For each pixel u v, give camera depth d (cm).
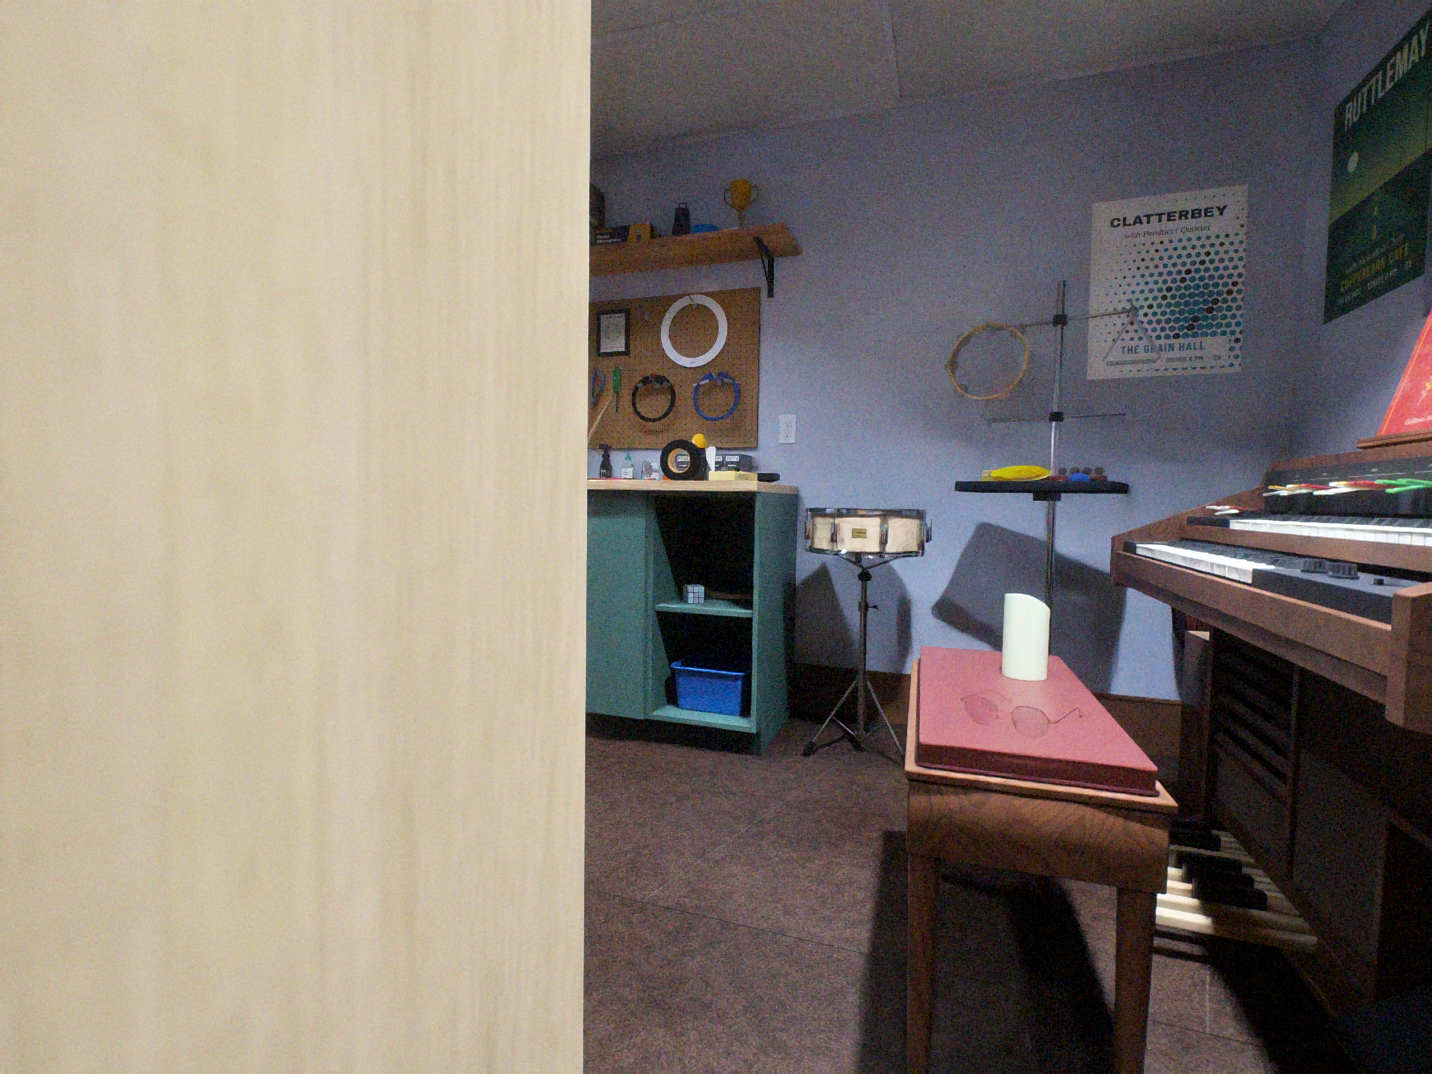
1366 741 101.1
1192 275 214.4
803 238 254.7
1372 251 170.8
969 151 234.5
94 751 12.7
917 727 102.2
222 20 14.6
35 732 11.8
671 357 271.9
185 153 14.0
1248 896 124.5
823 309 253.3
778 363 259.9
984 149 232.9
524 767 27.8
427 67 21.0
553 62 28.4
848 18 198.2
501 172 25.0
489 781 25.4
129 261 13.0
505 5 24.9
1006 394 216.3
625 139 267.3
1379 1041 88.1
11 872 11.5
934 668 127.6
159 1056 14.0
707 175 266.1
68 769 12.3
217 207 14.7
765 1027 104.6
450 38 22.0
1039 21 198.2
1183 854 137.6
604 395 283.7
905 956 121.6
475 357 23.8
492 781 25.6
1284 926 120.4
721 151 263.8
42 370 11.7
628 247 250.4
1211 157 211.6
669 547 232.7
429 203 21.2
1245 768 140.5
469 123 23.1
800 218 254.8
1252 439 211.2
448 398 22.4
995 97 231.1
